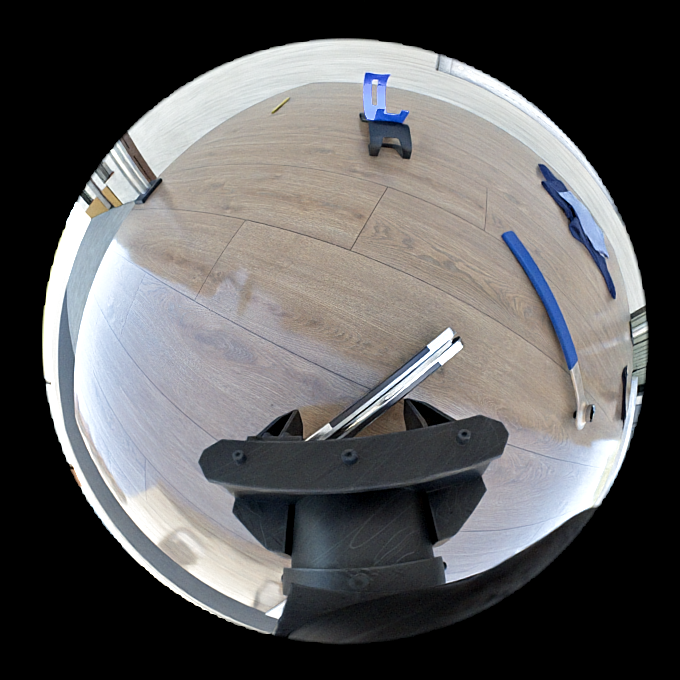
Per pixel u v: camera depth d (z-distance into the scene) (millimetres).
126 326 175
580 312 166
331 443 73
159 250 192
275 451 70
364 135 219
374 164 203
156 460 147
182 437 153
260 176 204
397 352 164
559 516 106
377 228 184
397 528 55
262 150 219
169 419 156
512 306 169
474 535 128
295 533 63
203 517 137
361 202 190
